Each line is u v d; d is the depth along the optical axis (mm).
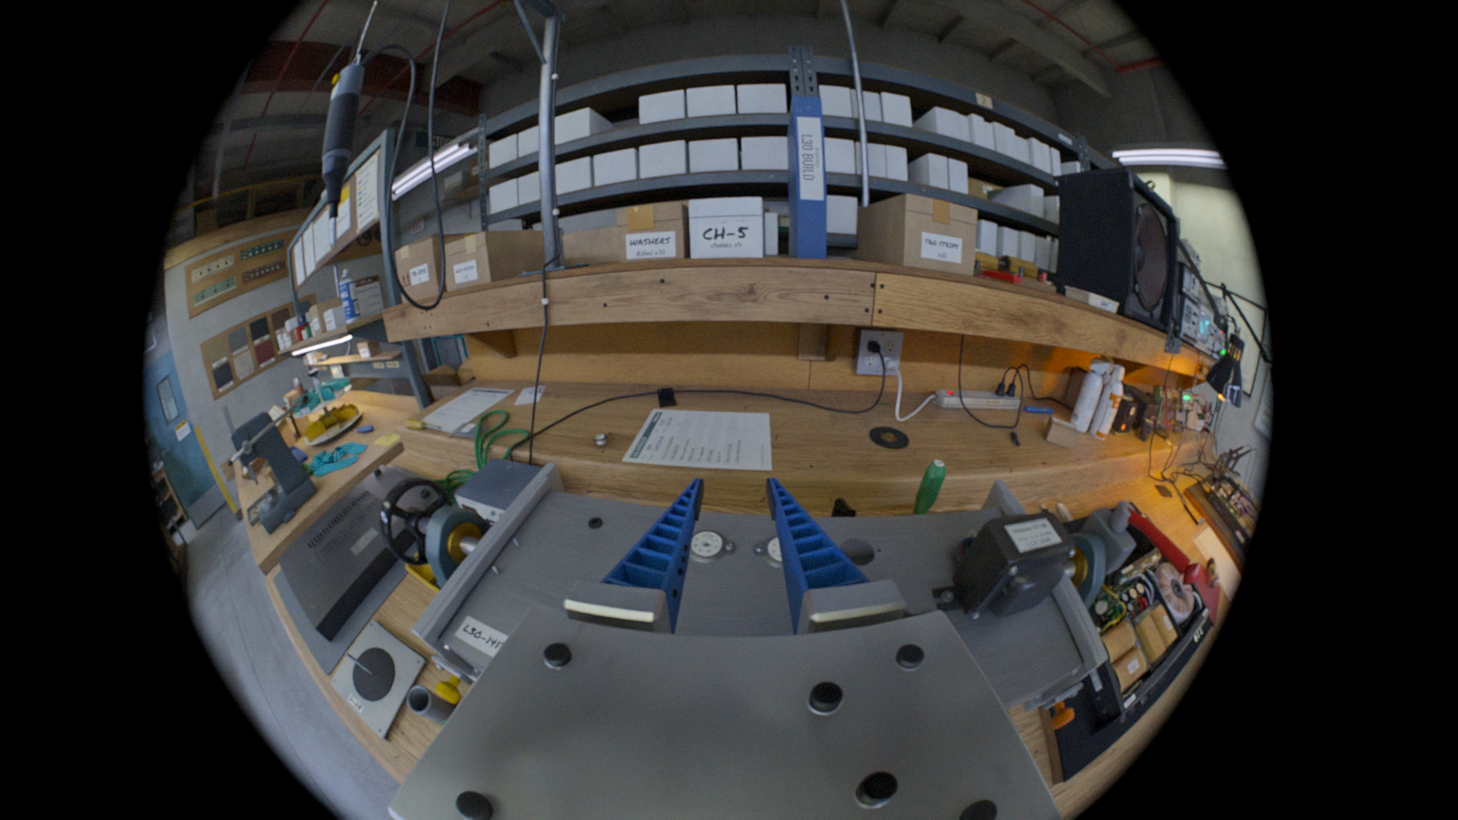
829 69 639
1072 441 474
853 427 681
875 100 666
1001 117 617
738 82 841
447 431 700
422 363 3754
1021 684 86
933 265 471
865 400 800
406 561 216
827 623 63
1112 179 255
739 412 770
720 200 477
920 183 744
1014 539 139
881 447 603
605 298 537
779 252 2593
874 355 766
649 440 668
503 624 167
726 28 1740
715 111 766
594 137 833
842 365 837
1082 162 481
